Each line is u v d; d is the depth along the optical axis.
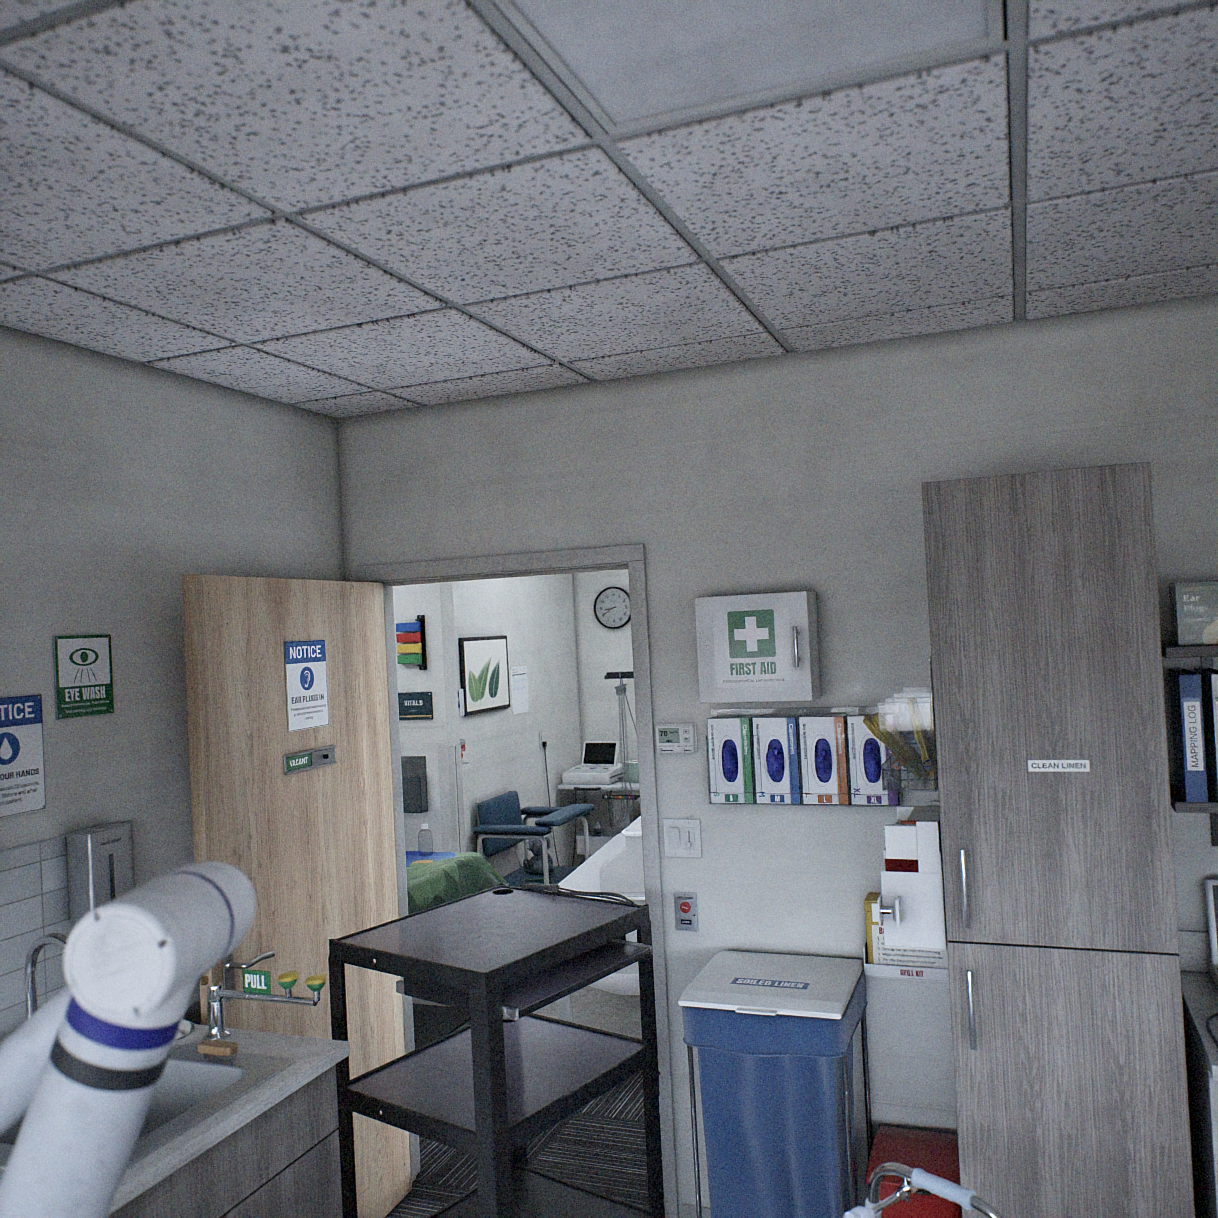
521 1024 3.173
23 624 2.453
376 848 3.443
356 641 3.397
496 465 3.418
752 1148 2.698
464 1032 3.132
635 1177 3.557
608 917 2.891
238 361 2.834
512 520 3.397
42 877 2.463
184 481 2.953
